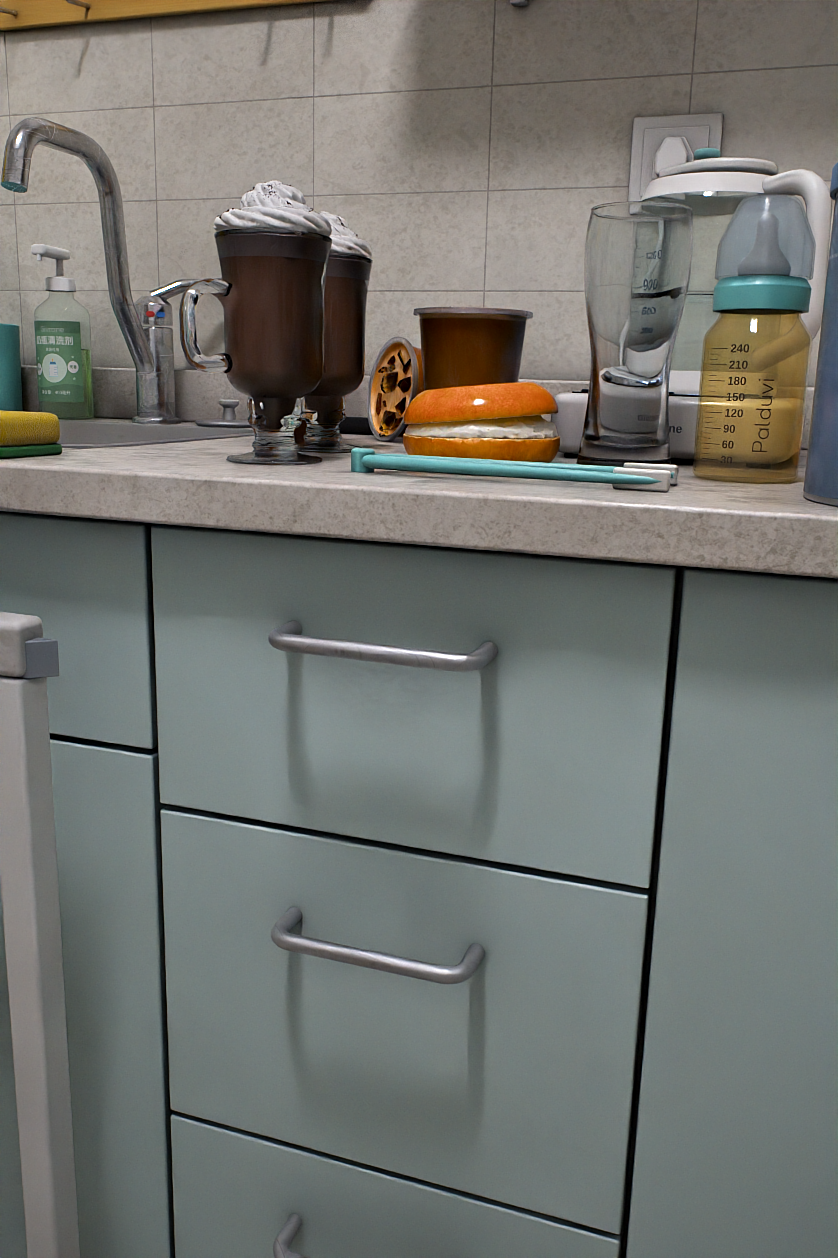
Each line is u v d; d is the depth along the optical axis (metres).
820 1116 0.585
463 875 0.626
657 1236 0.634
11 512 0.684
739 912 0.575
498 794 0.607
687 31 1.011
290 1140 0.712
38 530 0.674
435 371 0.829
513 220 1.101
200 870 0.689
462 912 0.631
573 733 0.585
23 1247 0.821
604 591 0.562
